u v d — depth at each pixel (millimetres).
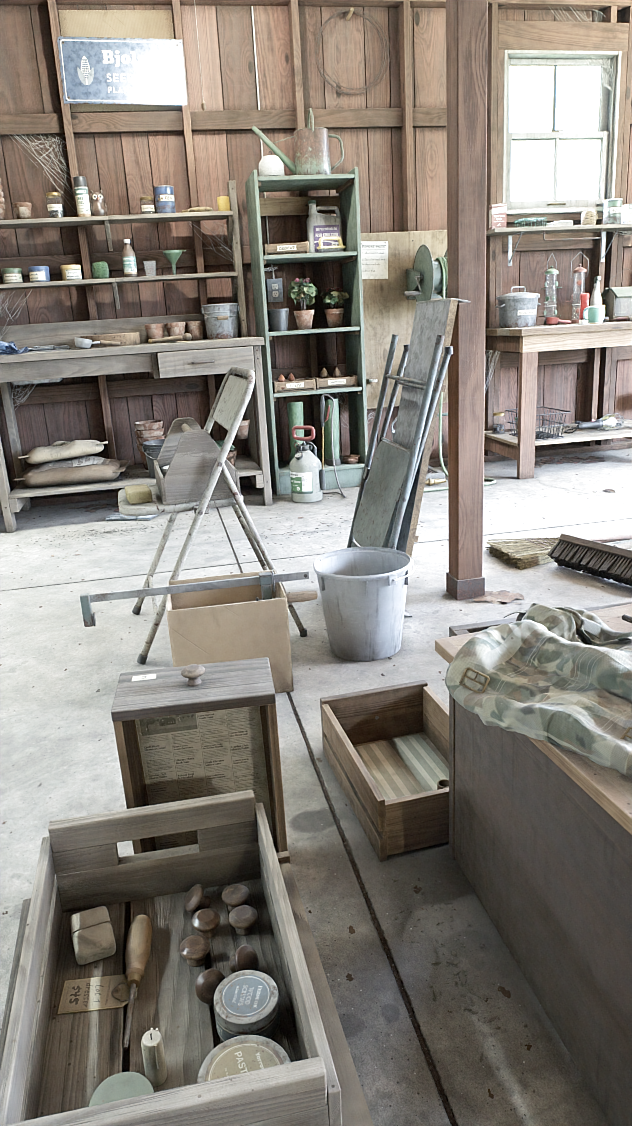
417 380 2237
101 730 1844
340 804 1506
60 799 1577
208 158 4094
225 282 4296
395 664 2099
